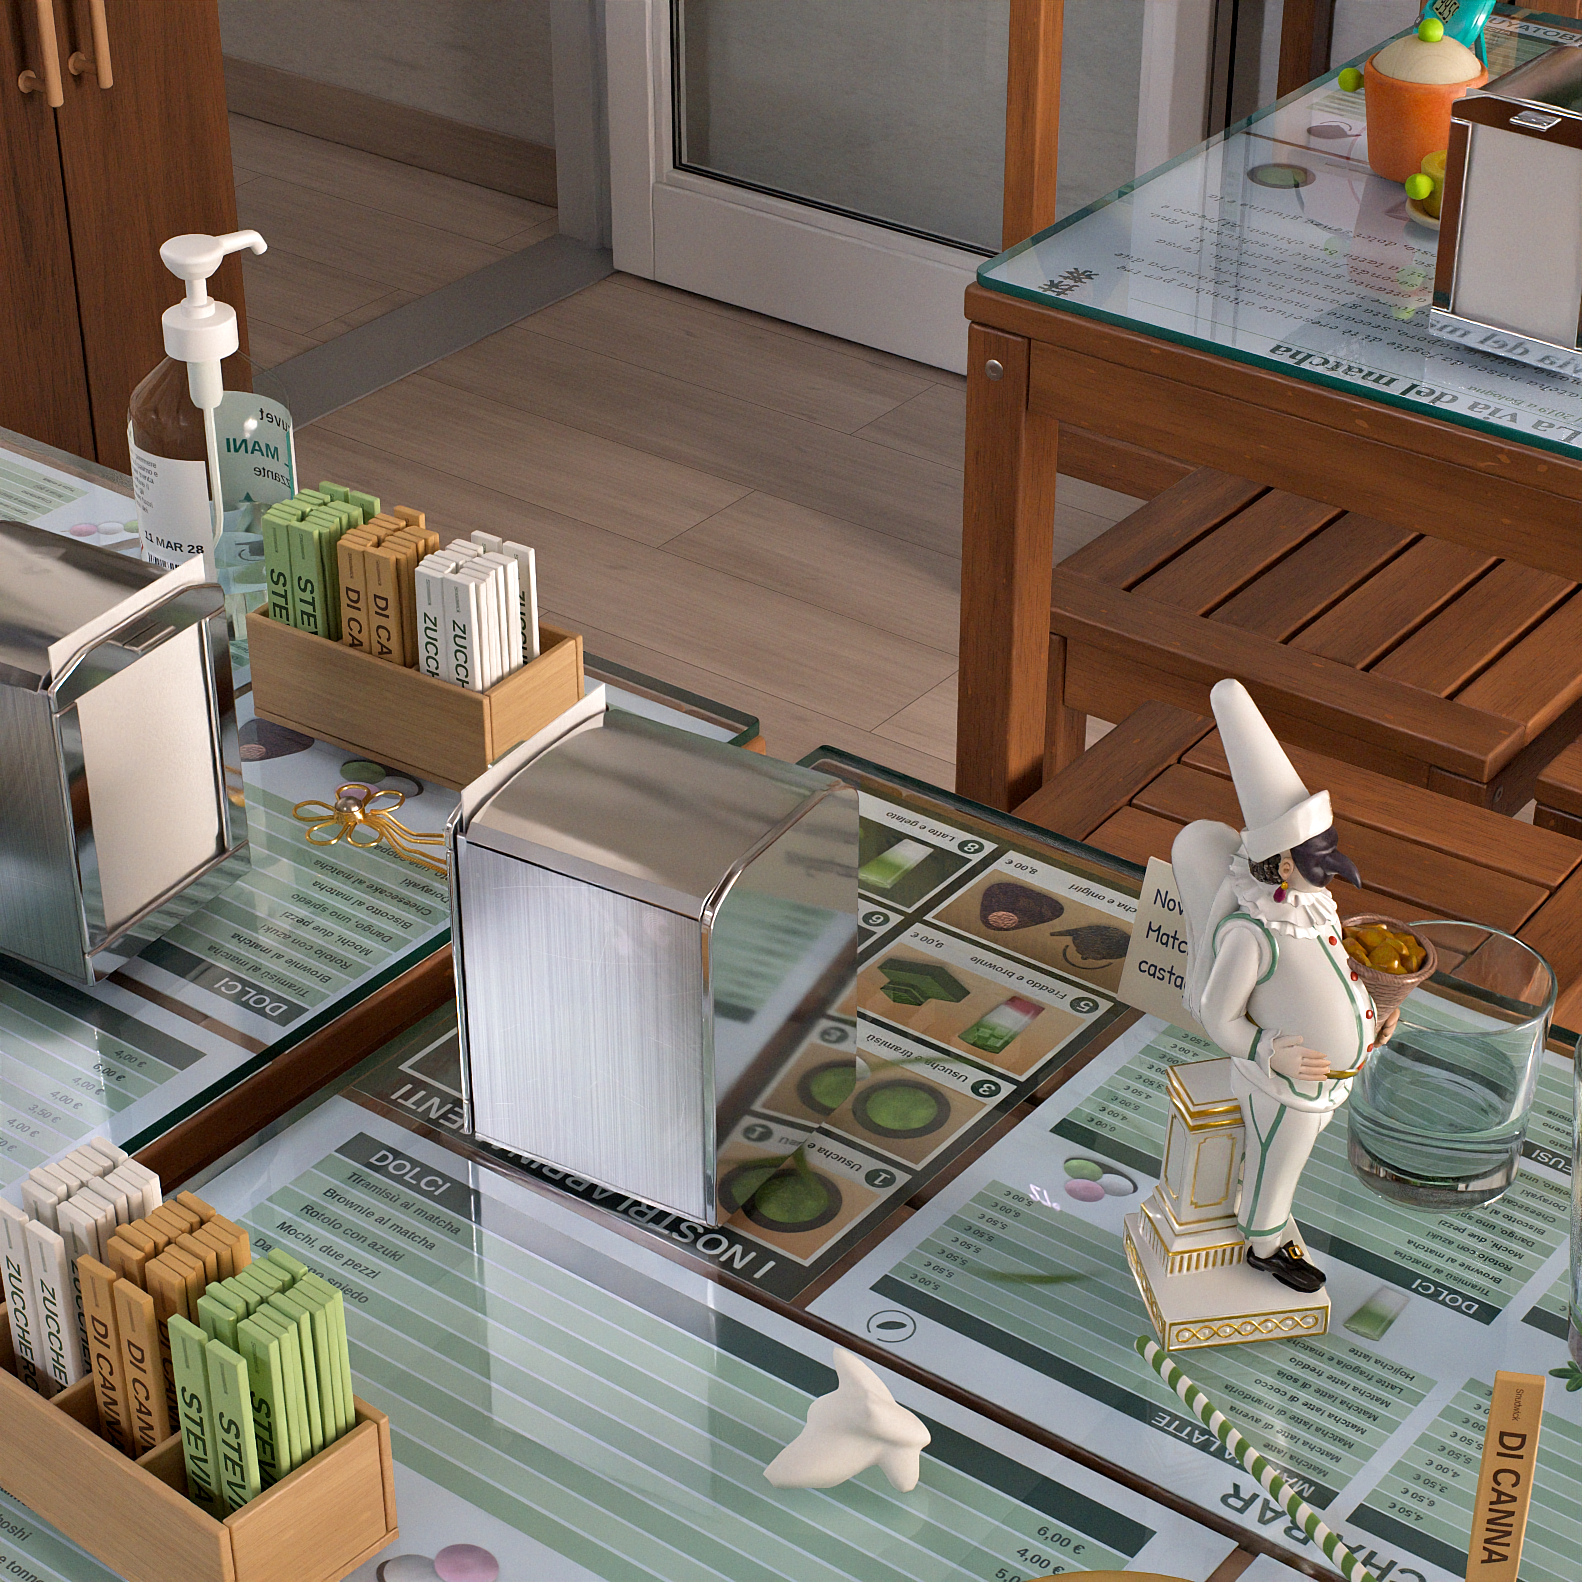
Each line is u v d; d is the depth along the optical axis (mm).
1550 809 2096
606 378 4329
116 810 1312
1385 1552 1079
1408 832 2032
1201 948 1108
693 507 4018
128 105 3310
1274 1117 1114
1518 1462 1012
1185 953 1303
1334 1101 1112
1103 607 2271
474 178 4892
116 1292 1027
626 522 3985
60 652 1258
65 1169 1073
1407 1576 1070
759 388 4303
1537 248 1792
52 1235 1046
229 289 3507
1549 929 1942
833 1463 1081
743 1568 1074
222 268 3489
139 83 3313
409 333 4440
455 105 4867
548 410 4248
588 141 4601
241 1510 1011
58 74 3164
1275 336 1885
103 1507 1047
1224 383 1865
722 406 4257
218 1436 1021
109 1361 1050
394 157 4975
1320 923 1086
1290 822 1067
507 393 4291
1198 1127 1128
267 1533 1020
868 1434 1081
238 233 1514
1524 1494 1018
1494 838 2025
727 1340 1167
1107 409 1929
